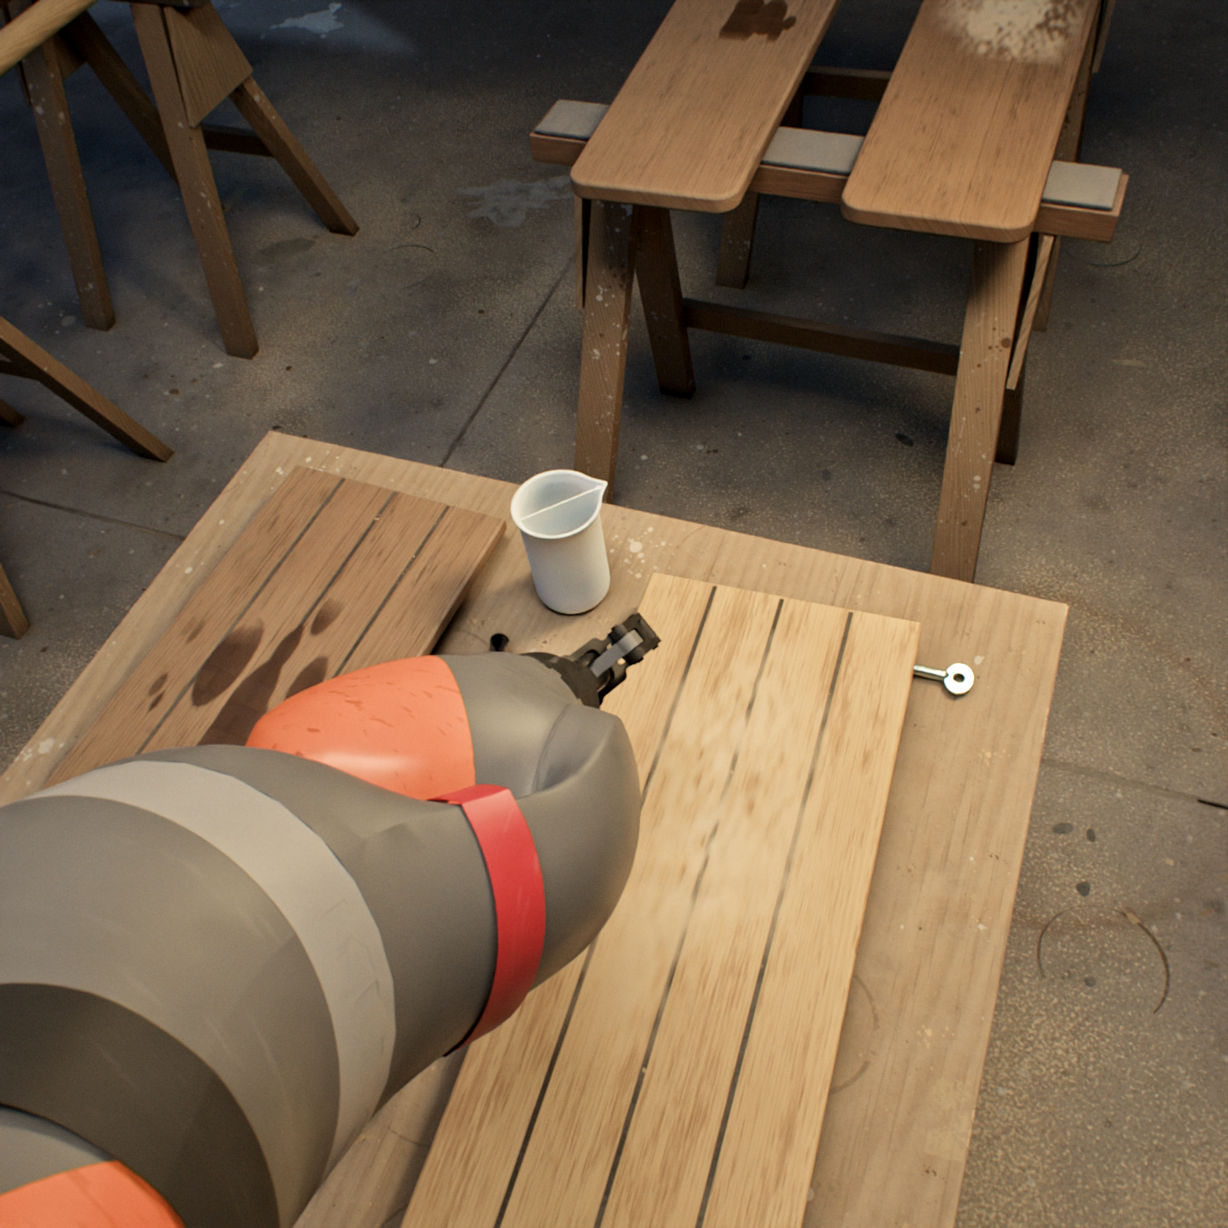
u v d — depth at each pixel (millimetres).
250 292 2620
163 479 2263
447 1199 707
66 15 1872
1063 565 1918
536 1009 773
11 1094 179
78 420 2400
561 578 975
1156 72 2820
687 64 1589
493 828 367
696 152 1450
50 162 2358
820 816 840
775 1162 701
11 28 1801
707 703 909
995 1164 1378
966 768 894
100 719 958
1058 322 2291
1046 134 1399
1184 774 1665
